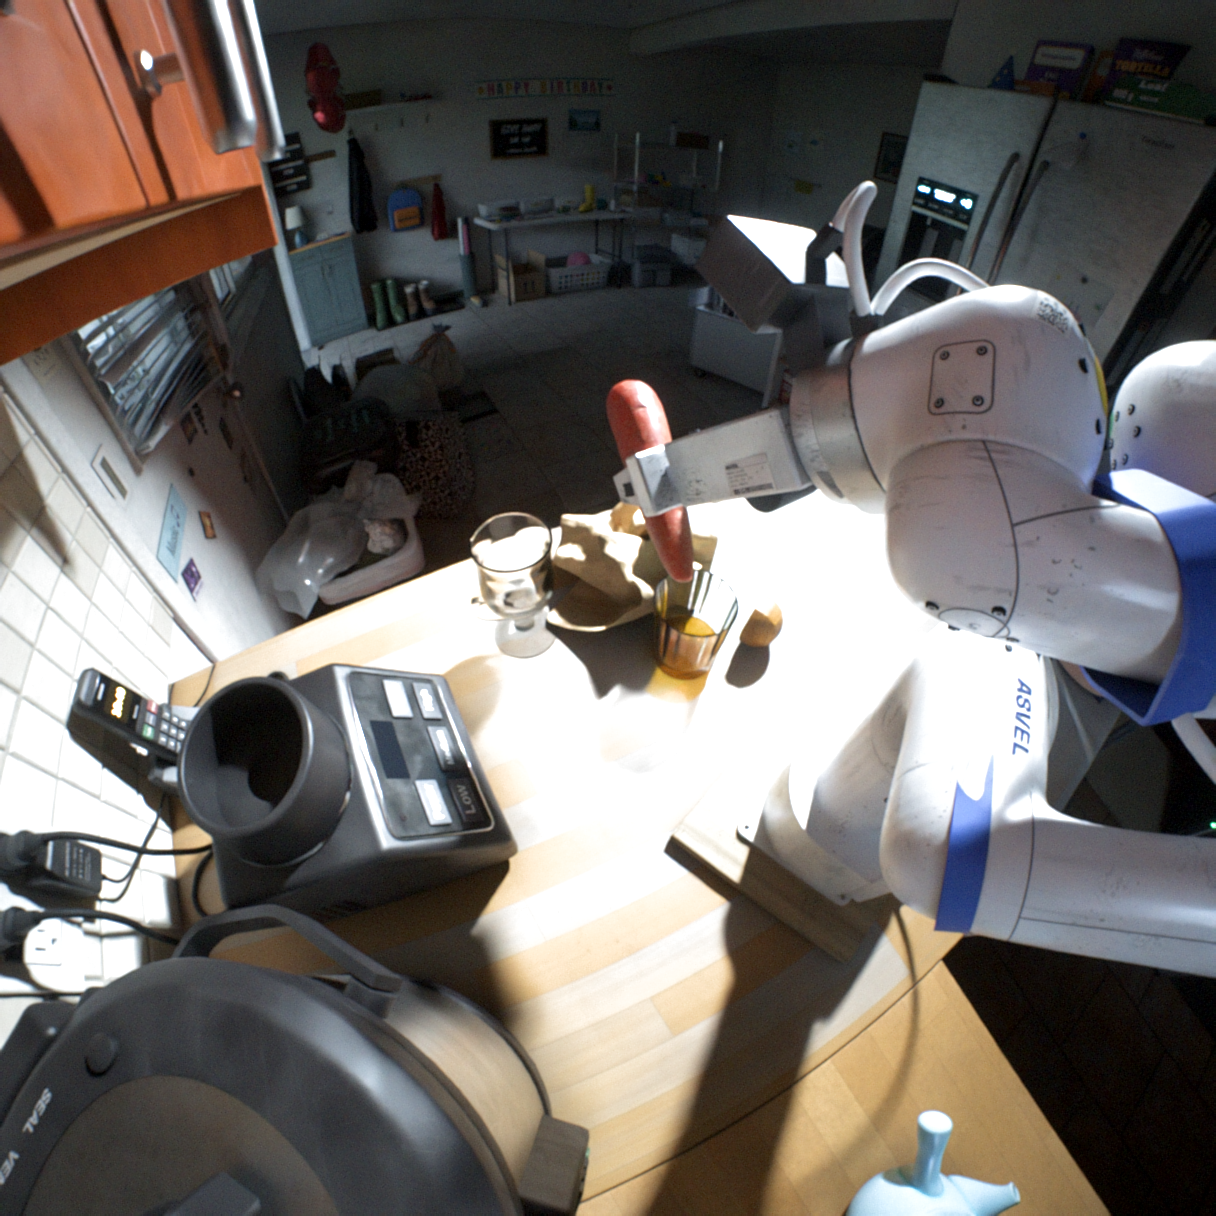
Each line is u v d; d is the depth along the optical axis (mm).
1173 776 1023
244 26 77
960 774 165
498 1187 110
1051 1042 773
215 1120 97
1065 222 791
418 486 1865
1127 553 84
